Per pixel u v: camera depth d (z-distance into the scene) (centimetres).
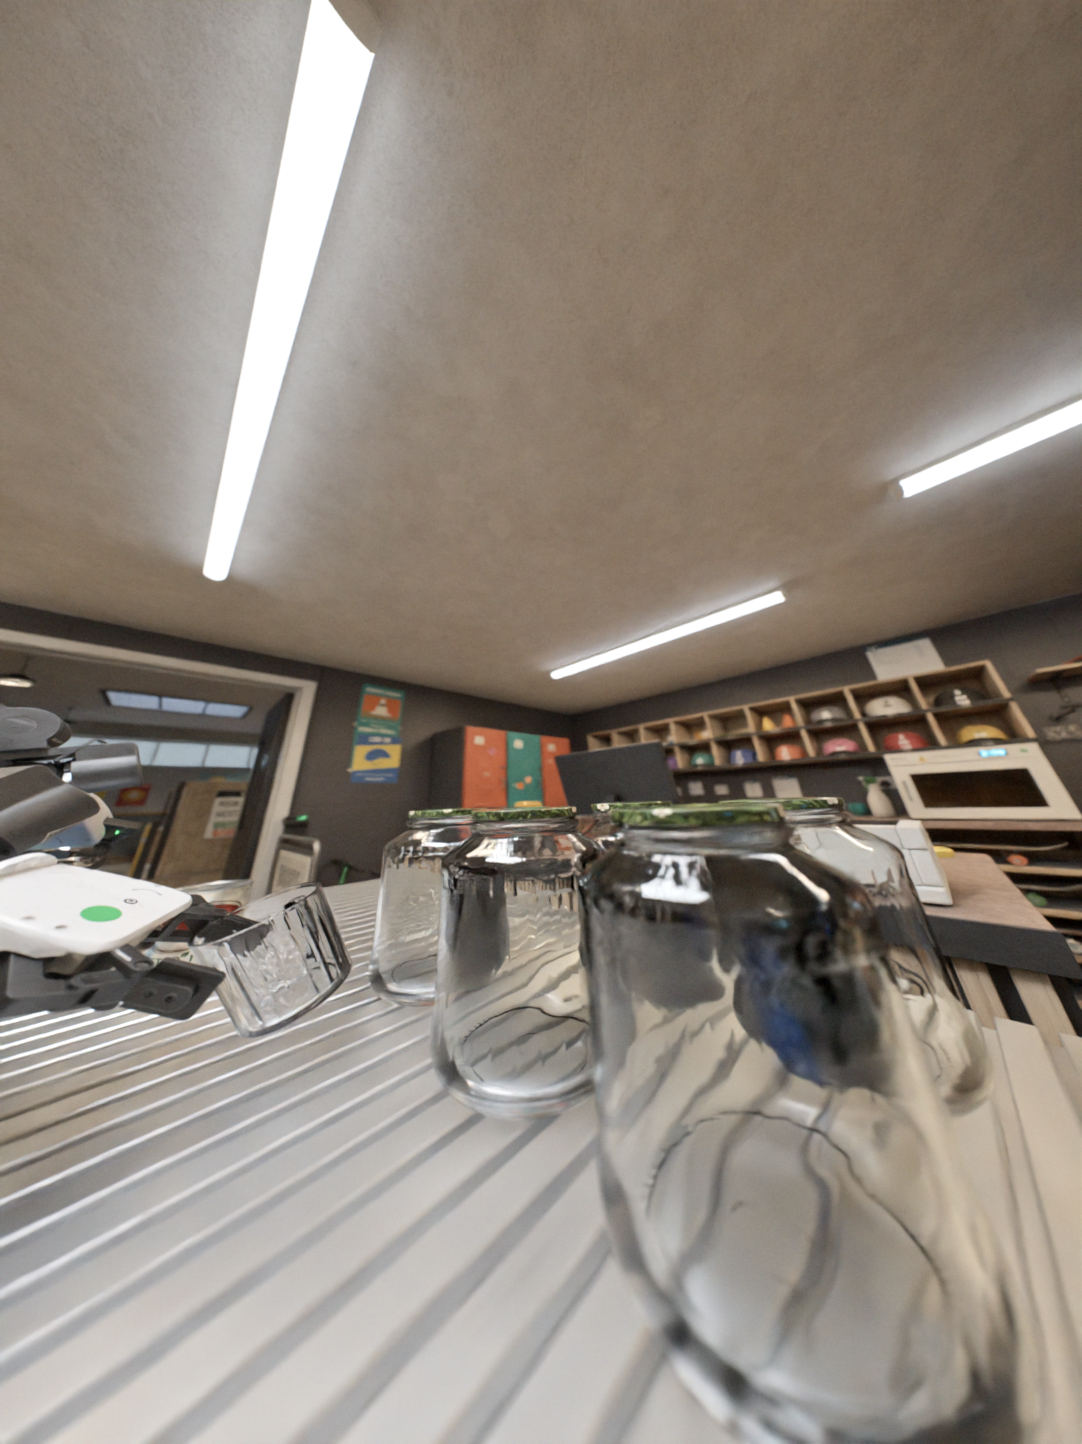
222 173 55.0
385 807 243.2
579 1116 20.8
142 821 756.0
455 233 61.7
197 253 62.8
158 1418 11.0
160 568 142.8
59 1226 16.6
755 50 47.4
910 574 166.5
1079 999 136.2
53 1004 18.9
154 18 44.1
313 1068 26.0
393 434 94.7
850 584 172.8
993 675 179.7
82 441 93.4
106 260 63.2
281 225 56.6
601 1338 12.2
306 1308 13.3
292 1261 15.2
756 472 110.2
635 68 48.3
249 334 71.2
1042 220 62.8
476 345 76.9
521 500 117.1
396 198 57.9
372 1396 11.7
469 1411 11.0
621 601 180.0
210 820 305.1
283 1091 23.5
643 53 47.3
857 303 72.6
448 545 136.3
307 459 100.6
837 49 47.6
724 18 45.4
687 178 57.1
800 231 62.9
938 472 107.0
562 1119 20.6
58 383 80.8
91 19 44.0
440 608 180.0
